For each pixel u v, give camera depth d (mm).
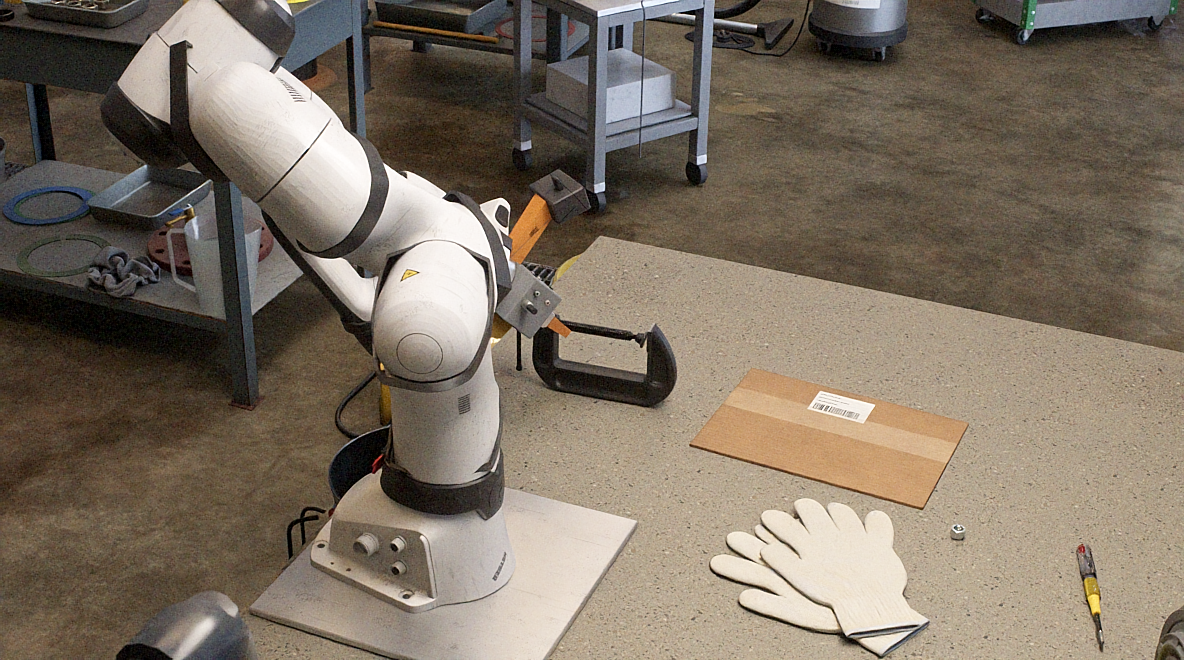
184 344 3696
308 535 3066
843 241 4237
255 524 3092
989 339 2245
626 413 2059
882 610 1687
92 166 4586
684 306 2313
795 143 4820
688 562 1788
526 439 2001
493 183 4519
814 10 5472
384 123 4898
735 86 5234
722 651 1656
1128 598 1737
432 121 4918
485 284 1558
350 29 3547
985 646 1666
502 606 1699
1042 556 1804
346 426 3406
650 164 4657
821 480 1927
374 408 3471
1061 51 5641
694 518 1861
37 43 3234
